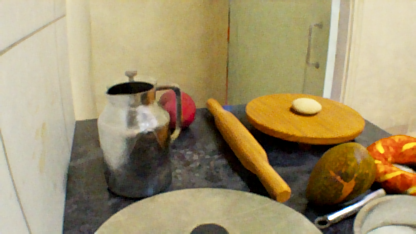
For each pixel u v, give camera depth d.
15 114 0.223
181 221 0.281
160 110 0.409
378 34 2.218
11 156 0.202
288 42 1.287
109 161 0.400
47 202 0.295
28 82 0.270
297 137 0.530
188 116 0.594
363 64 2.271
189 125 0.644
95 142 0.562
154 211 0.292
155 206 0.299
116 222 0.274
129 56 1.739
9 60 0.211
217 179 0.468
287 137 0.537
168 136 0.420
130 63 1.755
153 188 0.416
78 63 0.880
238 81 1.822
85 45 1.189
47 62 0.368
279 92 1.397
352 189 0.370
